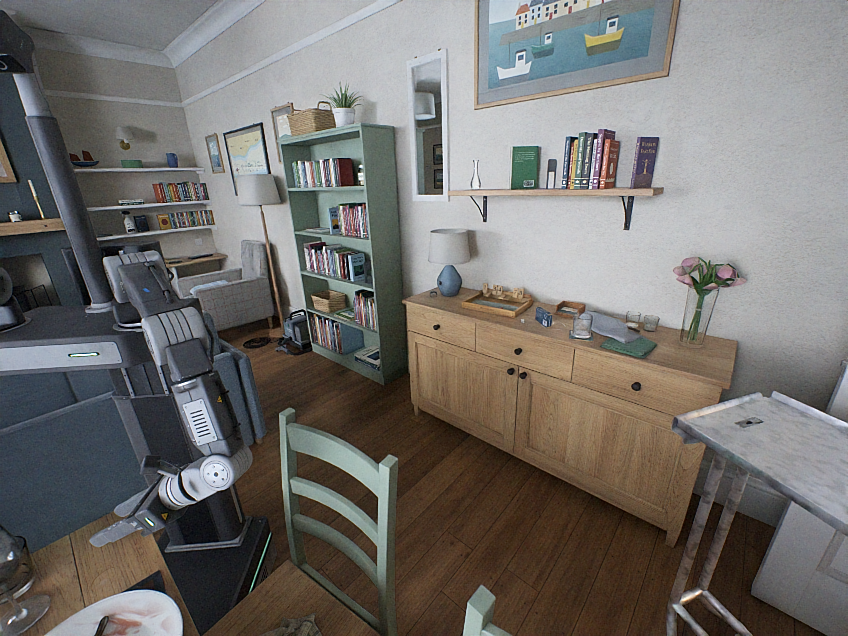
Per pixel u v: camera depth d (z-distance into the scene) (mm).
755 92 1257
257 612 922
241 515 1369
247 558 1281
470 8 1829
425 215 2414
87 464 1538
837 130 1159
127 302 816
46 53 3590
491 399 1930
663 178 1504
